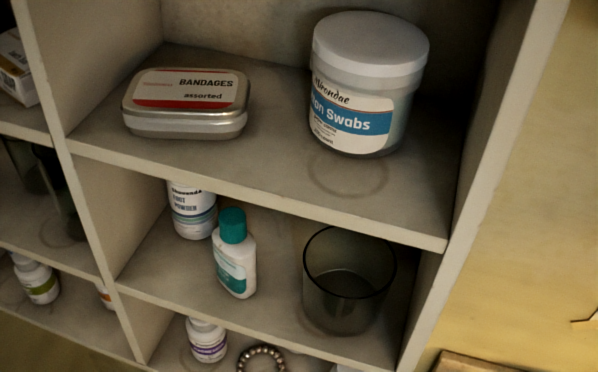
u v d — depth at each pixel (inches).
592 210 20.30
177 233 24.00
